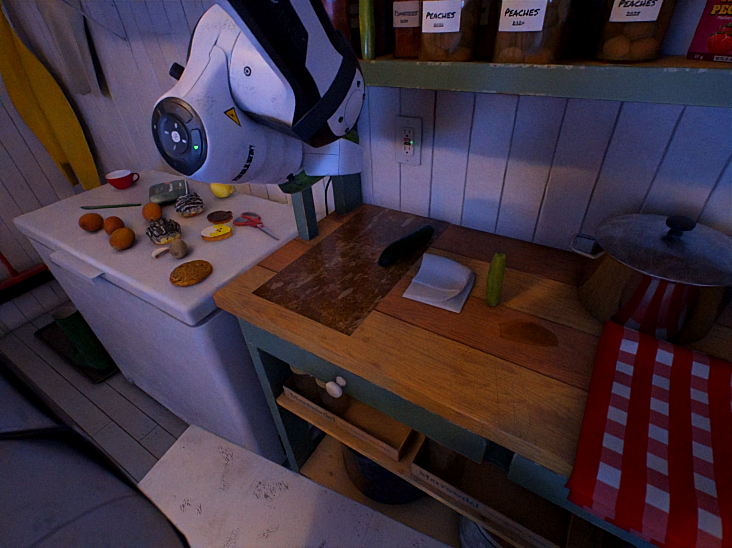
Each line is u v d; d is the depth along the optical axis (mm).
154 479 503
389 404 661
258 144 406
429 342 654
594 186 760
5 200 1891
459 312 708
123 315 1127
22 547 109
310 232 943
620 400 531
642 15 516
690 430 494
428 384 584
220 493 484
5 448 141
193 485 494
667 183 690
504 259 651
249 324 799
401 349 644
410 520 1125
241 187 1399
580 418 524
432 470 846
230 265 937
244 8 239
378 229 980
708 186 660
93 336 1663
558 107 719
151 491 490
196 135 344
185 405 1337
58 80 1714
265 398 1149
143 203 1271
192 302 829
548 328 665
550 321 682
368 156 1016
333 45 317
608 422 506
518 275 792
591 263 672
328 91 332
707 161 643
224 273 910
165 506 475
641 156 689
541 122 748
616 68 446
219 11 354
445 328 679
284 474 499
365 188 1081
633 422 505
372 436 870
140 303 966
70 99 1749
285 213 1152
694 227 583
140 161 1707
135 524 133
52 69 1690
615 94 459
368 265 851
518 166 817
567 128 729
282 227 1081
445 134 867
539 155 783
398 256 845
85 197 1341
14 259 1989
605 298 643
